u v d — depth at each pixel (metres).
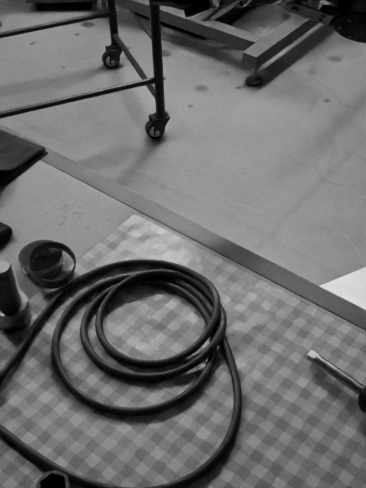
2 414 0.573
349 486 0.521
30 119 2.472
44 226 0.733
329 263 1.938
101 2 2.972
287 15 2.963
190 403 0.575
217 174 2.226
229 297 0.655
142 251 0.701
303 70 2.651
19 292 0.626
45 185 0.780
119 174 2.240
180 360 0.601
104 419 0.567
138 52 2.780
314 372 0.593
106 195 0.765
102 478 0.531
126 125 2.430
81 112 2.494
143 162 2.281
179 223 0.730
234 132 2.383
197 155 2.299
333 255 1.960
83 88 2.605
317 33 2.847
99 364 0.599
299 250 1.977
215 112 2.470
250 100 2.518
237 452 0.543
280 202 2.123
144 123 2.435
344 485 0.522
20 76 2.677
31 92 2.595
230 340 0.620
